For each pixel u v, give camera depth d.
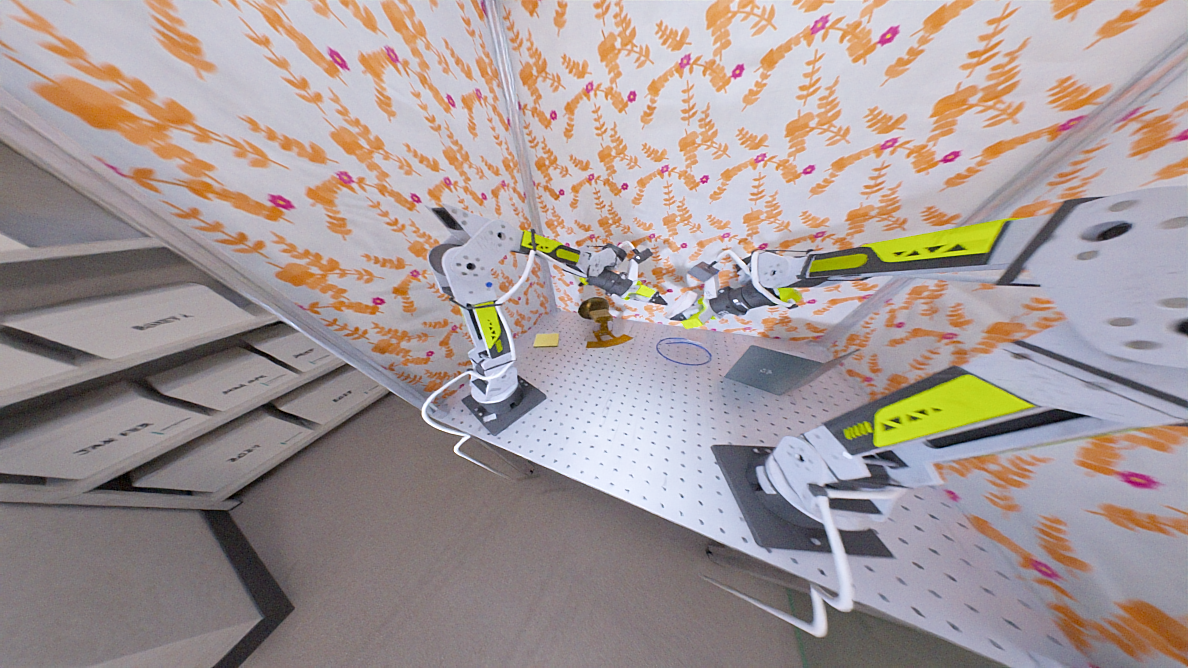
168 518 0.808
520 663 0.604
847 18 0.272
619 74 0.372
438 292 0.418
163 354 0.743
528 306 0.716
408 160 0.321
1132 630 0.180
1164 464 0.186
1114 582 0.191
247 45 0.194
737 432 0.394
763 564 0.518
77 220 0.745
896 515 0.284
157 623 0.532
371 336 0.337
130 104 0.161
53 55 0.139
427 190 0.355
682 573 0.727
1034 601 0.221
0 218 0.661
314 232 0.257
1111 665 0.184
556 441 0.401
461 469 1.063
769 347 0.594
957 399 0.140
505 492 0.965
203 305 0.817
